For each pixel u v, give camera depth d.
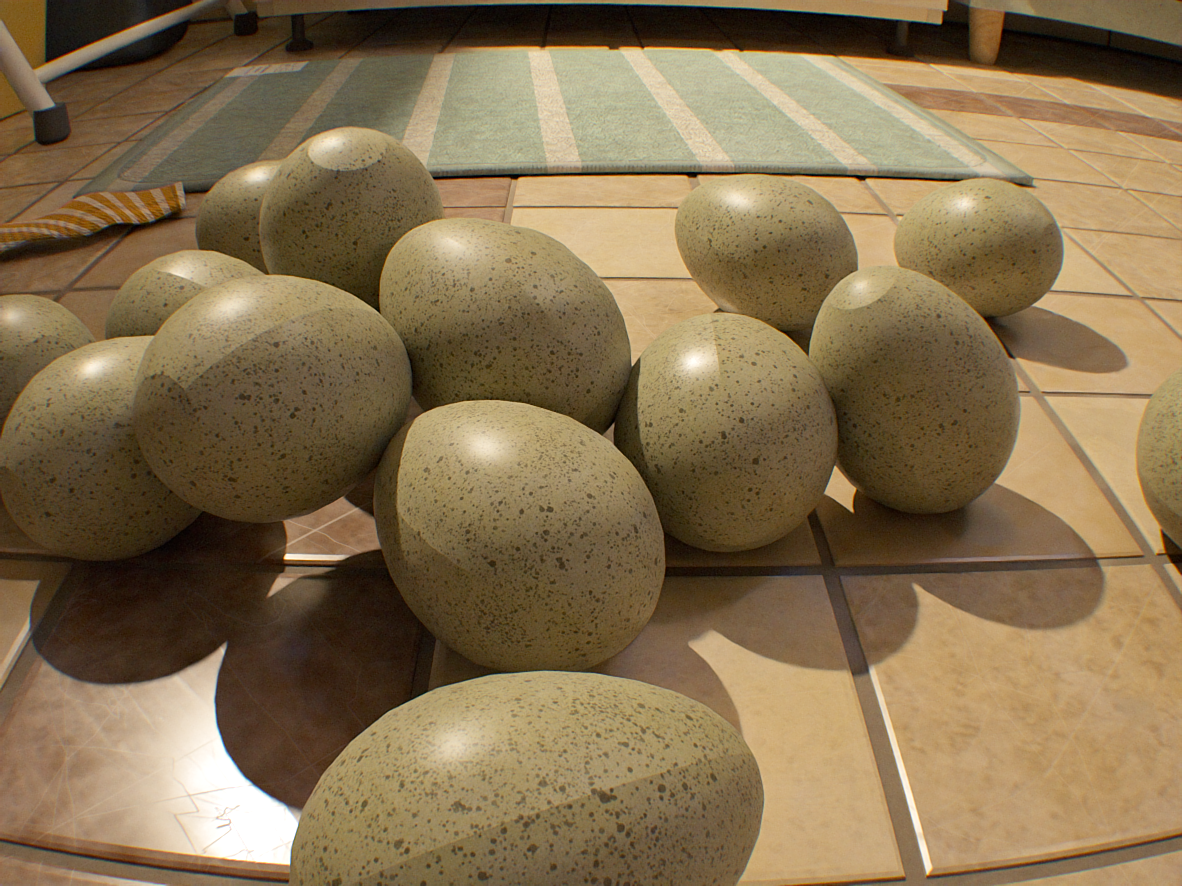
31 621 0.247
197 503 0.223
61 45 1.043
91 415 0.237
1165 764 0.198
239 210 0.389
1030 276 0.374
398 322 0.264
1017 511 0.289
